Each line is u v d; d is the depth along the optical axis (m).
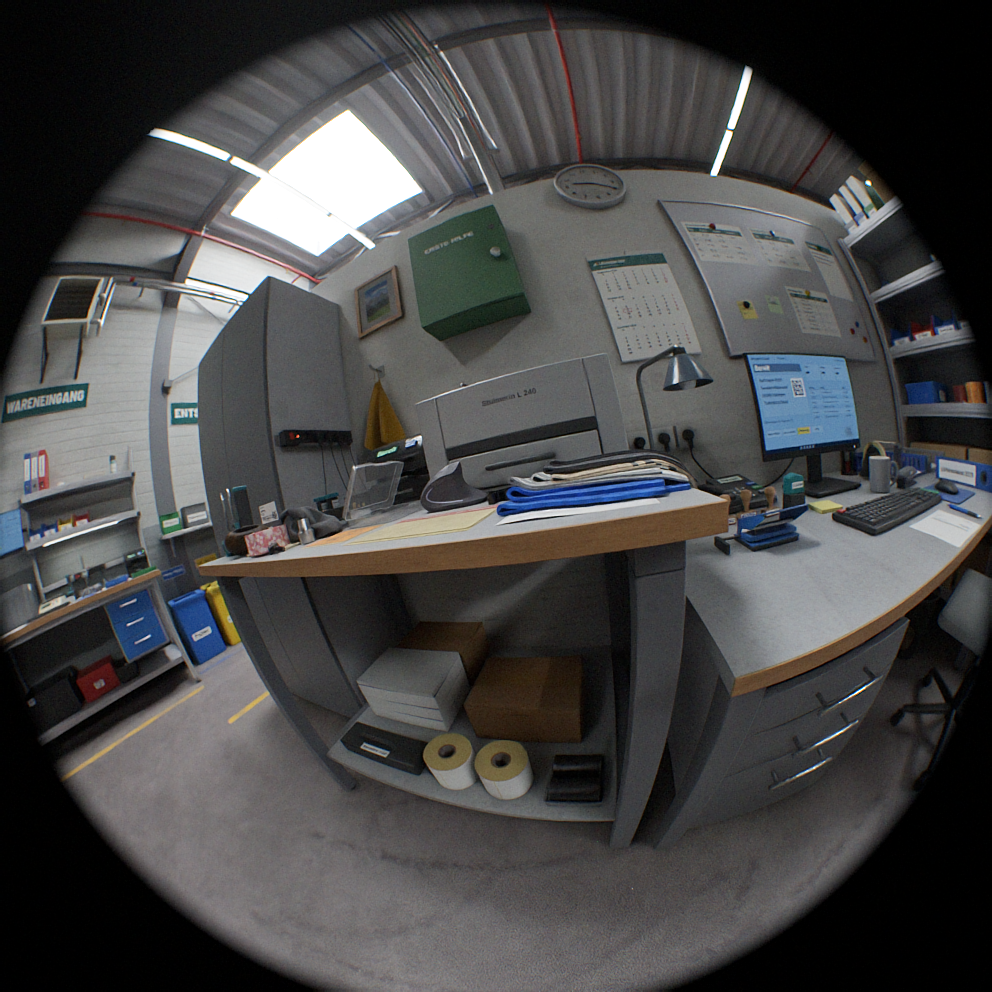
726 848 0.199
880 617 0.100
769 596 0.248
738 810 0.252
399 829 0.491
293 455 0.860
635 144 1.344
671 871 0.216
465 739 0.585
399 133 1.190
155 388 1.311
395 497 0.722
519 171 2.102
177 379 1.547
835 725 0.168
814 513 0.394
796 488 0.430
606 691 0.759
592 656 0.952
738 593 0.285
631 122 0.970
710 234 0.563
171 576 1.487
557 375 0.487
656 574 0.230
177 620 1.307
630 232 0.681
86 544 0.654
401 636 1.208
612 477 0.285
